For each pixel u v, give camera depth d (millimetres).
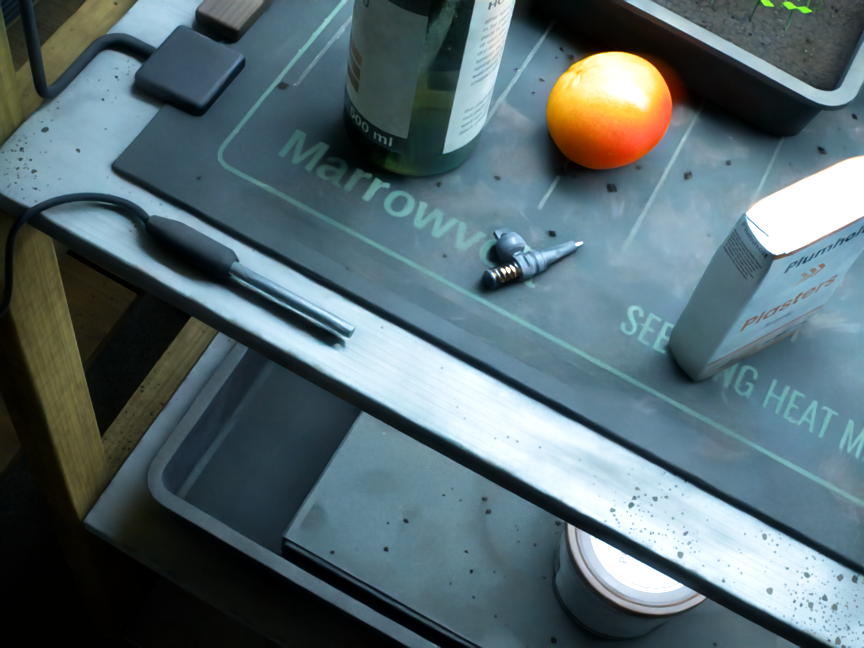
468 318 558
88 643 1316
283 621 930
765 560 522
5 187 568
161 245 563
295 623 930
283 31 627
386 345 551
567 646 896
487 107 574
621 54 582
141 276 558
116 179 577
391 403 538
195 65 601
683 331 542
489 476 538
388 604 901
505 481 535
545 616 906
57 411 805
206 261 549
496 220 586
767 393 557
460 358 553
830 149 633
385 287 561
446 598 904
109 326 1312
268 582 943
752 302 493
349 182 586
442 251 574
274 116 600
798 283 507
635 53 635
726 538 525
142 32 622
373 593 902
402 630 875
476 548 925
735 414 551
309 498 929
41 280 693
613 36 634
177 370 1038
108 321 1314
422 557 917
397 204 583
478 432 536
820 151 630
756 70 583
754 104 616
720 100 629
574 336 560
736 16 614
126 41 609
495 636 894
